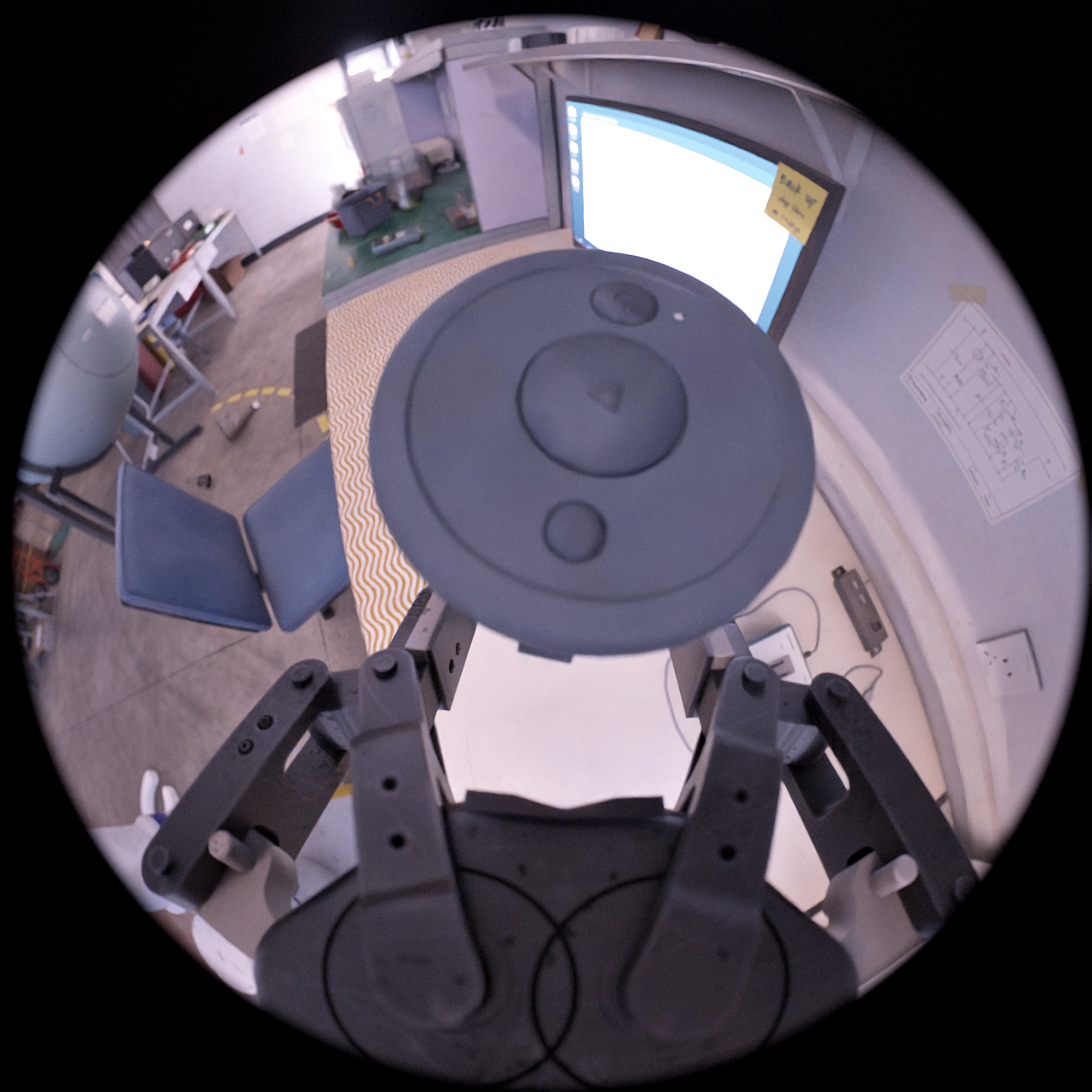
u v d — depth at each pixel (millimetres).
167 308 1490
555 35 242
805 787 62
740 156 212
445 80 824
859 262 278
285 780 53
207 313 2512
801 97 128
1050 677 176
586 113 334
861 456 427
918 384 290
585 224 550
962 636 320
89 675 1276
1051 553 172
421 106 1041
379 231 963
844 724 54
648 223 403
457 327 53
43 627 1309
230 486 1584
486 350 52
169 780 1074
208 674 1251
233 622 682
